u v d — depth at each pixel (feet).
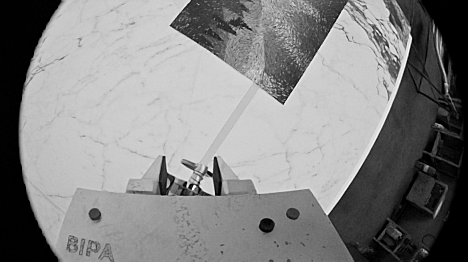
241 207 0.274
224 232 0.231
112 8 1.021
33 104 0.955
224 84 1.388
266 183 1.659
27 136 0.977
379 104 1.827
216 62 1.337
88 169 1.247
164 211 0.243
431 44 5.814
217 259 0.194
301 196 0.307
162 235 0.209
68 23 0.916
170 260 0.181
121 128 1.266
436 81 6.423
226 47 1.323
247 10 1.287
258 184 1.642
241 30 1.317
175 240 0.207
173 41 1.226
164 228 0.219
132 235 0.196
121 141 1.285
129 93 1.229
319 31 1.460
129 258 0.166
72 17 0.914
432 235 5.079
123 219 0.213
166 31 1.194
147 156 1.362
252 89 1.445
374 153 5.621
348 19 1.506
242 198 0.290
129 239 0.189
